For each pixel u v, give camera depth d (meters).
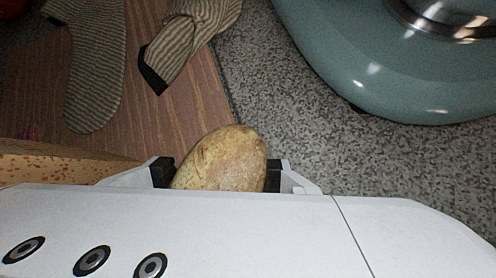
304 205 0.063
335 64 0.143
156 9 0.242
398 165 0.142
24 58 0.269
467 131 0.140
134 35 0.237
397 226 0.054
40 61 0.260
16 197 0.071
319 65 0.153
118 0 0.251
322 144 0.157
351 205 0.063
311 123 0.164
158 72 0.200
